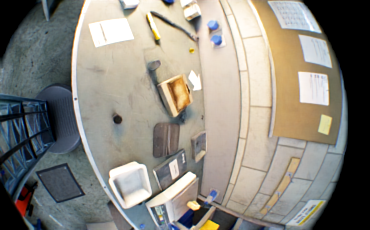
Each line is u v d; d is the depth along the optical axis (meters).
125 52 0.286
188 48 0.503
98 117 0.263
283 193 0.284
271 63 0.291
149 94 0.377
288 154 0.297
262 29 0.246
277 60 0.261
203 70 0.601
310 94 0.157
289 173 0.269
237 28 0.356
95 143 0.261
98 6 0.158
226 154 0.605
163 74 0.409
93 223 0.796
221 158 0.639
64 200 0.587
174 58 0.440
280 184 0.309
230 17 0.349
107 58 0.251
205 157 0.746
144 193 0.356
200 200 0.848
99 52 0.228
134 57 0.312
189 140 0.587
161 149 0.435
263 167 0.425
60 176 0.623
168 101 0.406
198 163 0.710
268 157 0.400
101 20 0.193
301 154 0.226
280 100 0.308
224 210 0.637
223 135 0.602
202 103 0.646
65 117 0.529
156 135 0.411
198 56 0.577
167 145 0.463
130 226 0.681
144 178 0.341
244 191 0.529
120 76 0.293
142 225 0.386
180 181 0.531
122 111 0.315
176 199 0.425
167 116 0.451
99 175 0.268
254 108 0.440
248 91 0.445
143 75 0.349
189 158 0.614
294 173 0.249
